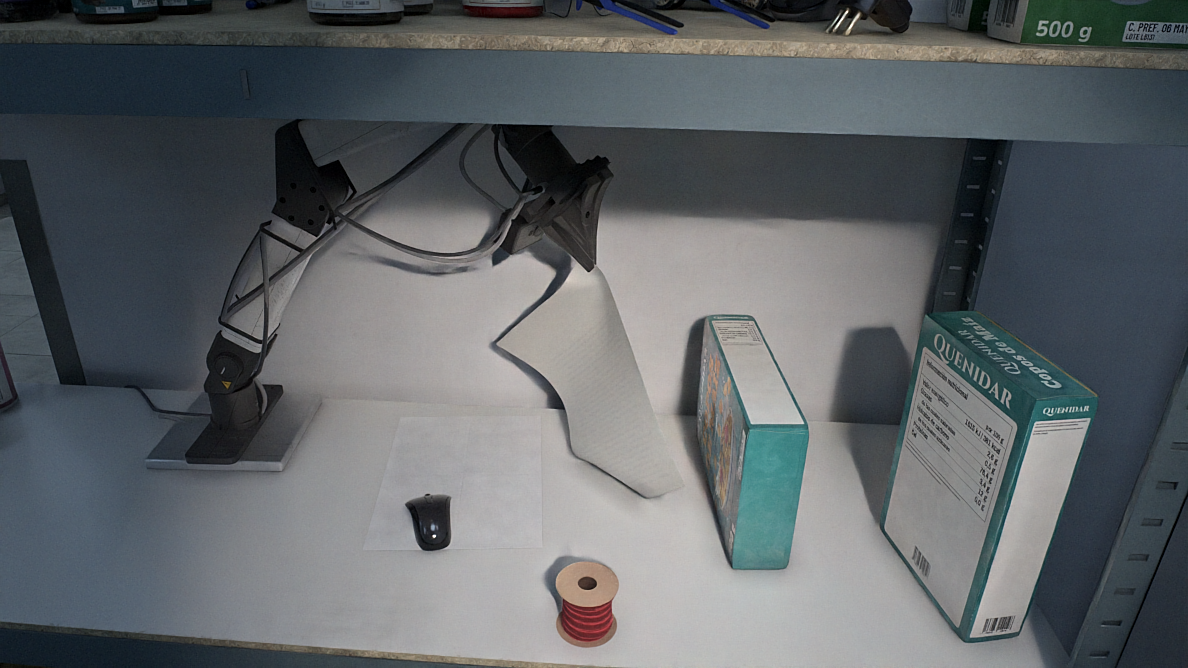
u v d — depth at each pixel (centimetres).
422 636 82.2
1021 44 55.7
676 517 100.2
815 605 86.9
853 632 83.4
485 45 55.3
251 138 112.9
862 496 104.5
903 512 92.7
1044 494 74.5
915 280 114.9
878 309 117.1
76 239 121.3
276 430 114.1
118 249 121.5
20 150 115.9
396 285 120.8
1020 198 108.9
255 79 57.2
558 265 117.7
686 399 125.6
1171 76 52.8
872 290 115.9
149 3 61.8
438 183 113.8
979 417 77.8
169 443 110.7
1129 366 118.1
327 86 57.1
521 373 125.7
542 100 56.5
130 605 85.2
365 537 96.0
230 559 92.1
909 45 53.4
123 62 57.3
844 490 105.7
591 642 81.8
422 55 55.7
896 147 107.3
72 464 108.3
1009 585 79.1
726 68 54.7
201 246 120.4
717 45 54.3
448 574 90.5
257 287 102.1
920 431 88.4
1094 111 54.1
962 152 106.9
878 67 54.0
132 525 97.1
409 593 87.7
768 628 83.8
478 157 111.8
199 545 94.1
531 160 94.1
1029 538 76.7
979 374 77.6
